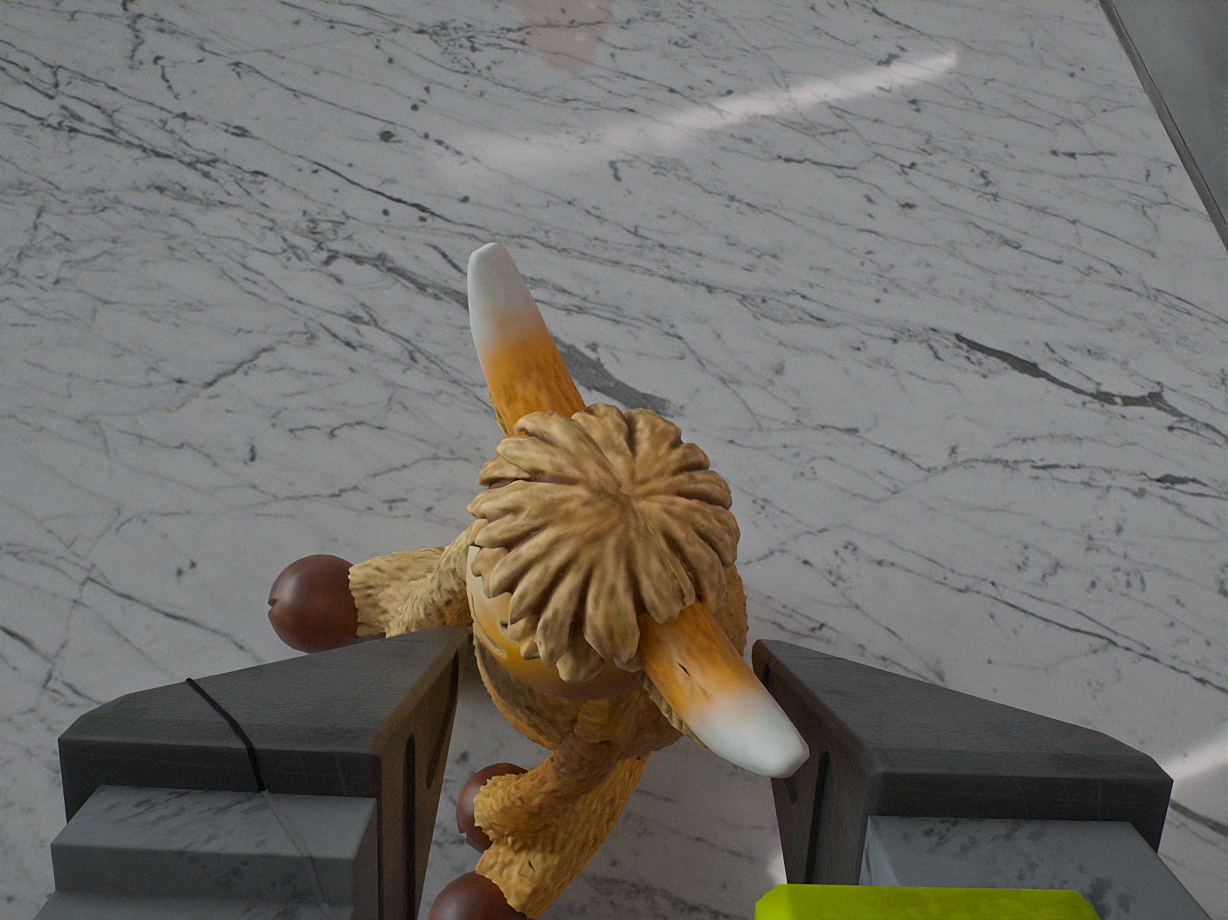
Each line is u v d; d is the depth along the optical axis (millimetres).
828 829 98
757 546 188
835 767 94
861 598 186
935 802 83
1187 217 218
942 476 195
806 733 107
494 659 135
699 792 173
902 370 201
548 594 88
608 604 86
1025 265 211
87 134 208
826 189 214
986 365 203
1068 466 197
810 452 195
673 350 200
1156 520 194
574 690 104
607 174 212
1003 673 183
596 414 95
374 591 166
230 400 191
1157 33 233
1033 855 79
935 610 186
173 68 215
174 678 174
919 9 232
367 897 80
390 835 88
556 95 218
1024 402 201
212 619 178
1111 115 225
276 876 74
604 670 99
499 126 215
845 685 113
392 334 198
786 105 221
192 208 204
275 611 165
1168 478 197
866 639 183
